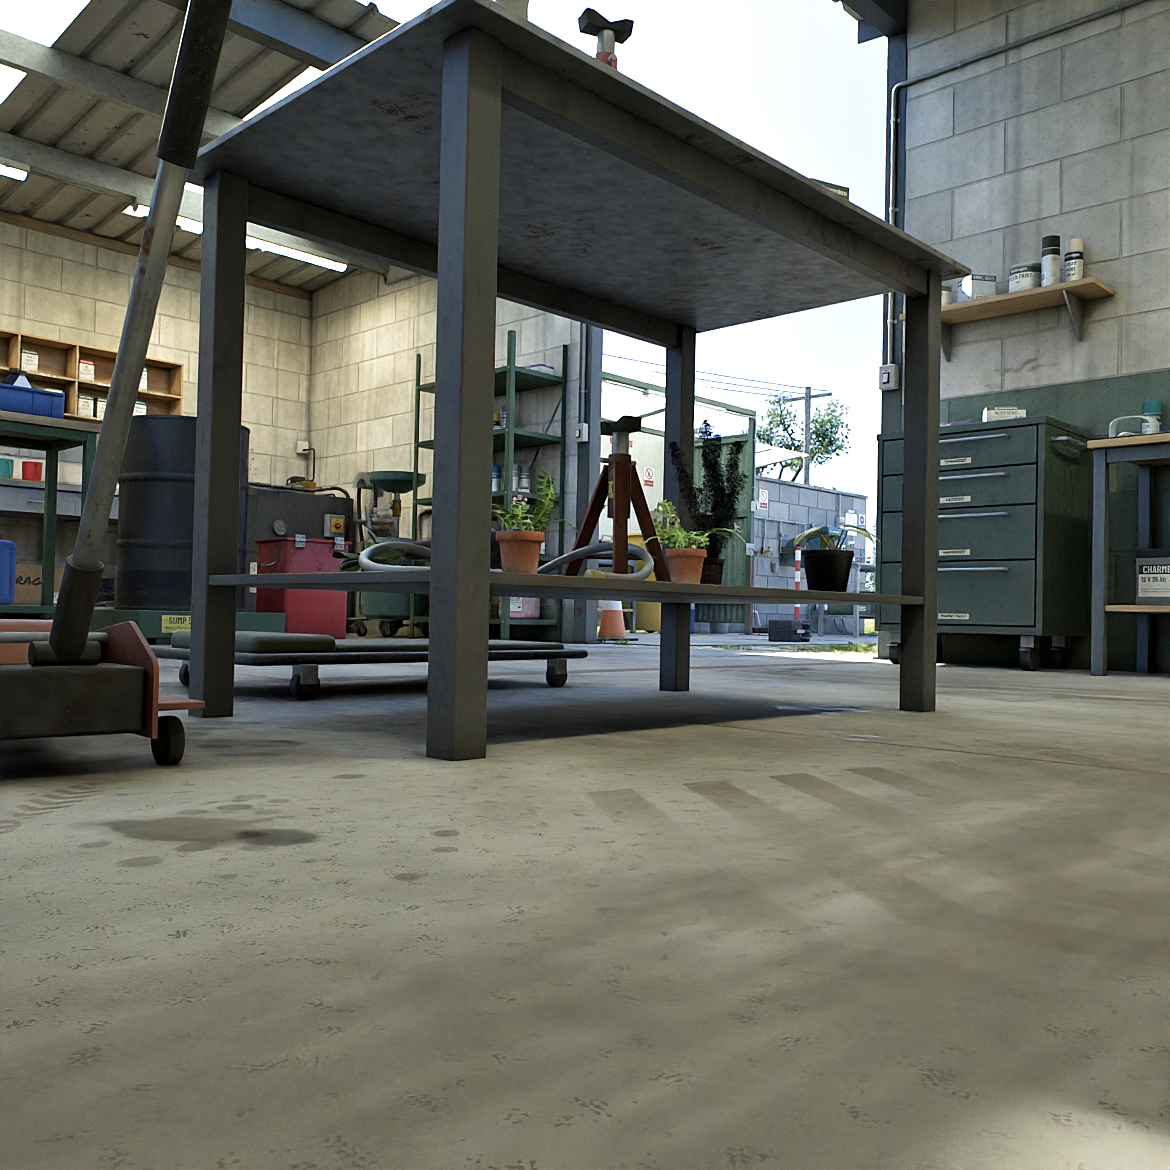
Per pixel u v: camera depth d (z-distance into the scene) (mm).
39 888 621
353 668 3081
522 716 1735
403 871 680
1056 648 4071
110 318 7395
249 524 7342
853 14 5018
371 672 2898
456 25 1210
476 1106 358
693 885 660
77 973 479
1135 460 3559
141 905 590
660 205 1725
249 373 8140
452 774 1094
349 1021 429
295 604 5206
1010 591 3900
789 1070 392
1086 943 557
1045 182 4316
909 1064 399
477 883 654
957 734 1598
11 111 5749
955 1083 384
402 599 6937
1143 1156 333
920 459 2004
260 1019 430
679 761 1230
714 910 604
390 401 7748
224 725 1507
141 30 5081
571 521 6422
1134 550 4043
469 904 606
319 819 843
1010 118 4427
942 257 1951
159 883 638
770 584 13436
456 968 496
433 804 920
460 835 794
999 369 4424
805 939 553
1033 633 3841
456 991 466
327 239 1773
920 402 2007
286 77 5558
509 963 505
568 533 6437
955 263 1988
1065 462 3974
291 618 5192
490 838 786
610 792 1003
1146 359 4033
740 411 11072
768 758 1274
